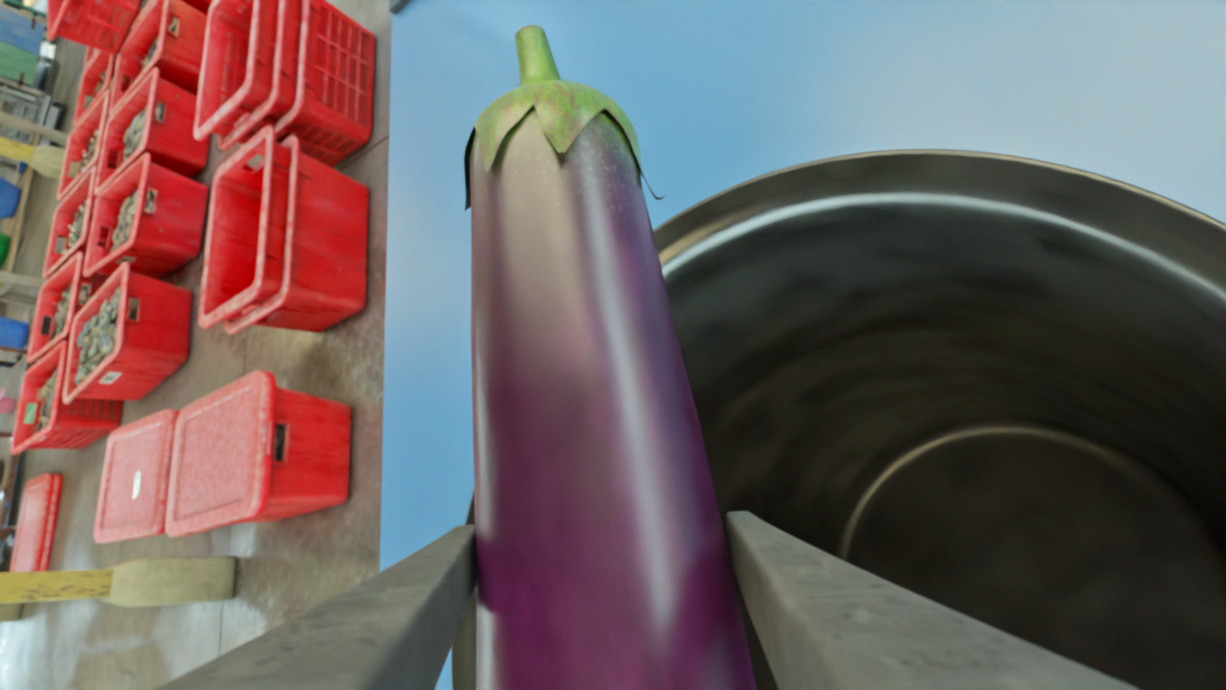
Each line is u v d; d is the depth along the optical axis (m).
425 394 0.796
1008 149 0.459
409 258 0.869
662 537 0.104
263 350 3.054
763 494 0.410
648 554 0.102
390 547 0.782
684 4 0.663
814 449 0.415
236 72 2.824
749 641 0.402
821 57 0.560
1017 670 0.063
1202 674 0.348
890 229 0.242
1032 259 0.223
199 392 3.389
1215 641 0.347
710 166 0.607
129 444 2.876
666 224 0.272
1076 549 0.389
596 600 0.099
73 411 3.807
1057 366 0.310
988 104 0.472
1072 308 0.242
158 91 3.771
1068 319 0.253
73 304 3.892
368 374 2.508
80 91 4.767
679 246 0.271
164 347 3.459
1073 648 0.381
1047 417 0.397
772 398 0.367
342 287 2.528
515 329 0.114
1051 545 0.397
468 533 0.118
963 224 0.222
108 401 3.950
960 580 0.421
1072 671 0.063
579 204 0.120
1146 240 0.182
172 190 3.653
